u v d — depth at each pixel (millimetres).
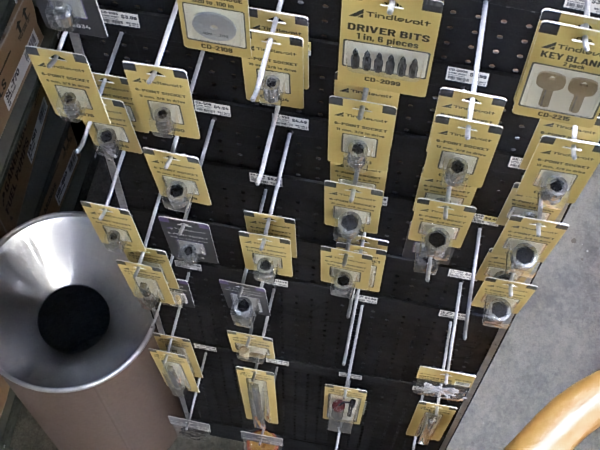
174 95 994
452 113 981
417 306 1675
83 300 2530
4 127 2303
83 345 2723
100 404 2126
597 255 2892
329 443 2511
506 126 1190
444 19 1046
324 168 1358
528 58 851
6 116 2300
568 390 1648
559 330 2793
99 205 1229
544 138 924
